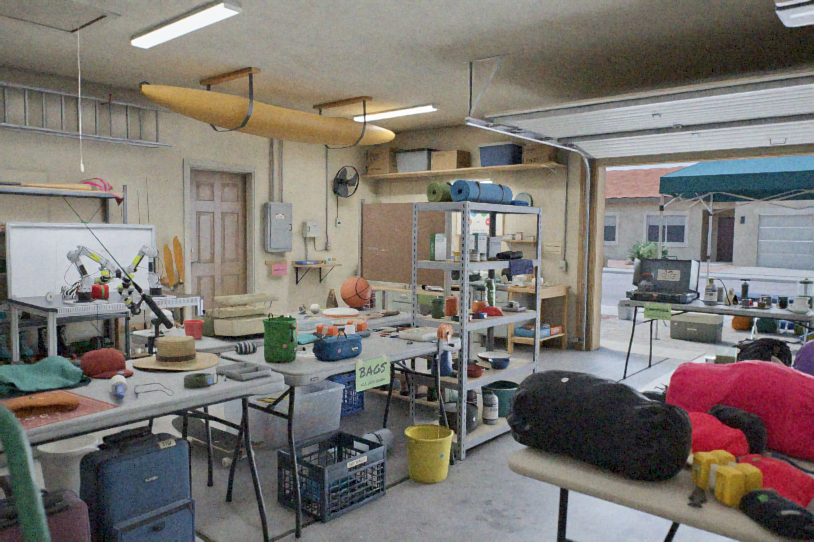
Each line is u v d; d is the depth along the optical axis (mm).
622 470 1490
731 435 1591
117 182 6207
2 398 2131
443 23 4127
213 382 2349
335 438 3284
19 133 5519
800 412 1620
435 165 7932
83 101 5917
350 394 5019
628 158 6645
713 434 1617
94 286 5038
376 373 2932
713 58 4858
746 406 1720
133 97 6283
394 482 3277
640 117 4923
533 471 1587
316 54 4891
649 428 1453
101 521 2082
